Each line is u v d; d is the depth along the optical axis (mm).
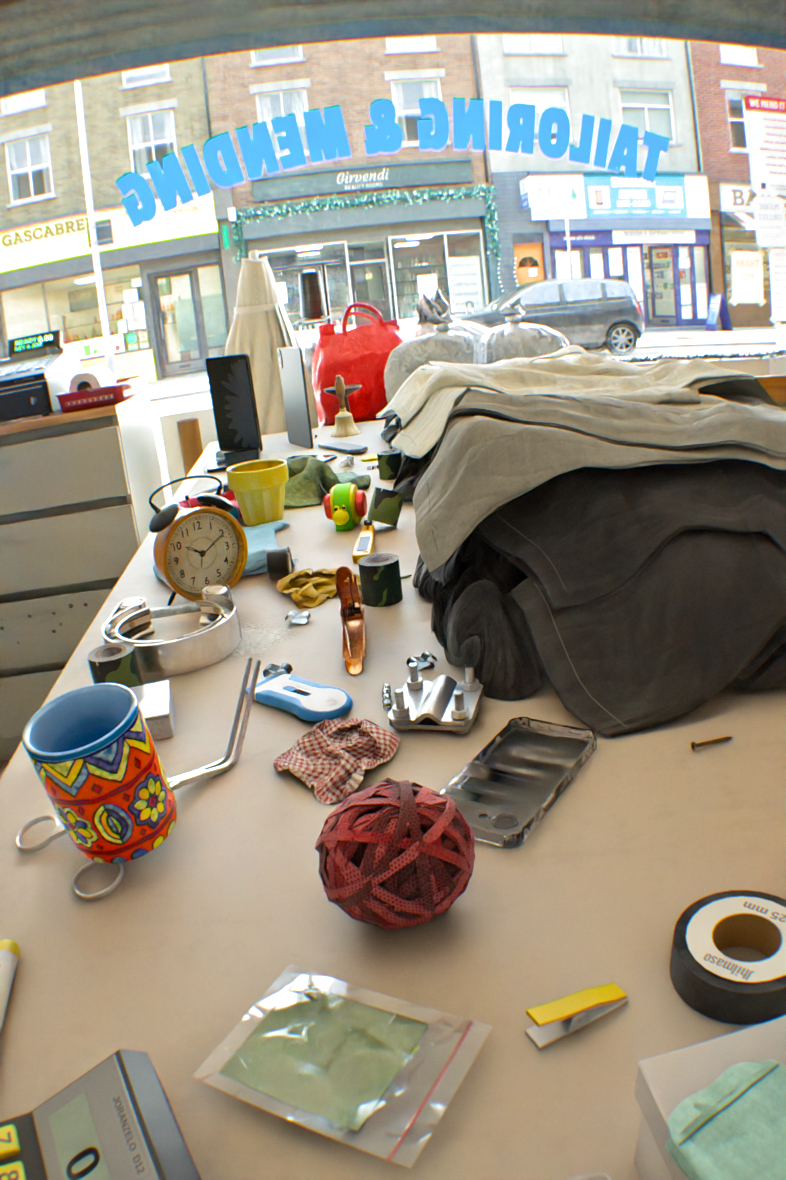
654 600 699
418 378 1863
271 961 453
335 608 983
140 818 524
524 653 754
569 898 480
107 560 2193
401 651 849
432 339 2388
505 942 451
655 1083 271
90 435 2073
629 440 775
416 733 690
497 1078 361
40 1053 387
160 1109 314
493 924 467
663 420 807
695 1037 365
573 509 769
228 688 806
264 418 2470
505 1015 399
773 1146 227
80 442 2076
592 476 776
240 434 2109
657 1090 268
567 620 718
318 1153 328
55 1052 388
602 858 511
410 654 840
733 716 654
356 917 455
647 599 705
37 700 2310
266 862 544
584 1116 332
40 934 481
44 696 2308
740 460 777
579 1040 376
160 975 446
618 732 646
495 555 837
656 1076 274
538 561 750
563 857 517
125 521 2162
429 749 664
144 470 2353
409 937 464
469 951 448
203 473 1905
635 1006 392
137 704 528
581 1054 368
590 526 754
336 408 2553
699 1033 367
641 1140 292
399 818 447
